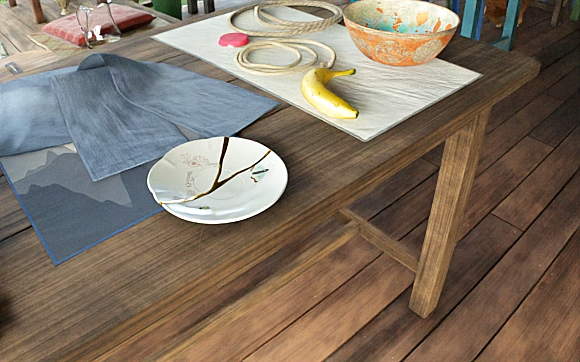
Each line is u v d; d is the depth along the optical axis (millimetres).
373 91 756
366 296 1346
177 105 722
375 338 1230
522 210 1628
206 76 811
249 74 816
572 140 2002
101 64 777
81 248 480
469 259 1448
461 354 1177
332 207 561
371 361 1174
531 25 3297
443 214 1058
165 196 524
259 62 857
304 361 1179
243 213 498
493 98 764
